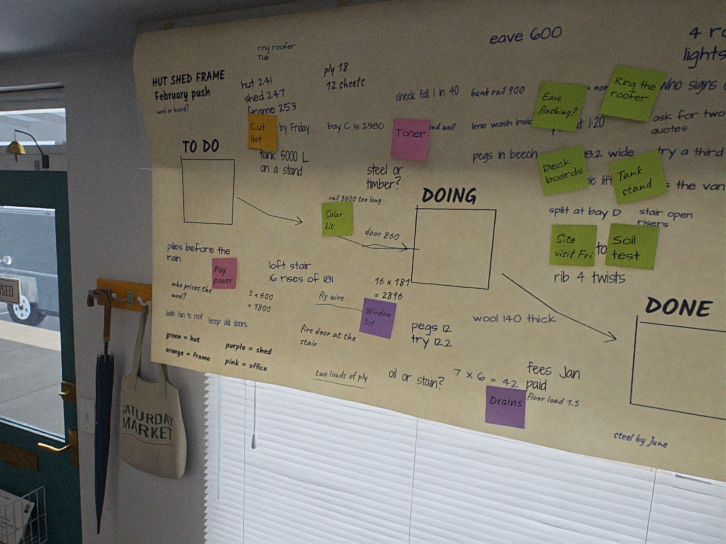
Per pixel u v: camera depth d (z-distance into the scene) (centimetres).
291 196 95.0
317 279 94.9
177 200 106.0
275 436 112.5
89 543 151.0
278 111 91.1
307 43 84.5
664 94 67.3
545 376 79.4
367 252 90.1
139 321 131.4
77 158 133.4
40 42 120.9
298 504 111.1
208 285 104.9
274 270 98.3
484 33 73.2
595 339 76.3
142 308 123.4
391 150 84.7
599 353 76.3
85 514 150.1
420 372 88.0
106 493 145.1
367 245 89.9
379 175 87.5
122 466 140.9
